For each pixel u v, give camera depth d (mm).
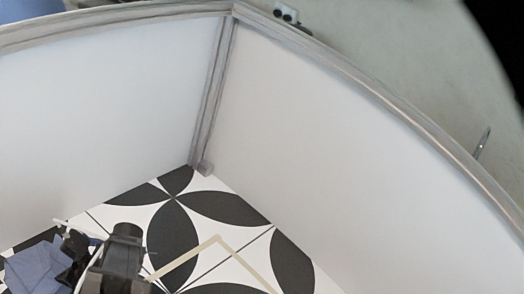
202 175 1325
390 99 675
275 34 837
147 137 1144
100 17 723
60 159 1010
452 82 1066
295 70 886
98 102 946
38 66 781
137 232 879
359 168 872
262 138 1095
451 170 641
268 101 1011
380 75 1378
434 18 972
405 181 769
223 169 1284
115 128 1044
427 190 723
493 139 1002
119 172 1181
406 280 875
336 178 948
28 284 1034
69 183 1090
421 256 808
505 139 942
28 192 1024
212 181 1313
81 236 888
